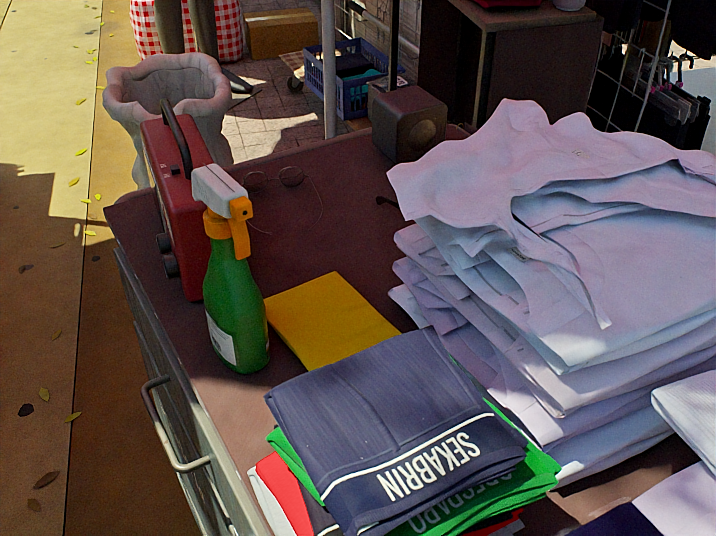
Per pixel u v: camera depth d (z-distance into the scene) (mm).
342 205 992
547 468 540
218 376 734
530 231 629
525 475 521
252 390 718
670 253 641
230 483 682
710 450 530
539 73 1369
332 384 555
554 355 570
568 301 599
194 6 2878
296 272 872
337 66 2621
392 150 1055
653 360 598
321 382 557
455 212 657
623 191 693
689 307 597
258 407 701
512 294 637
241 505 663
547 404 596
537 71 1366
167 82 2032
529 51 1339
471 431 517
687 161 728
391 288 847
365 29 2762
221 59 3323
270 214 974
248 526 658
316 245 917
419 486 484
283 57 2956
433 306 730
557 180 713
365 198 1007
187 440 906
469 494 505
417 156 1071
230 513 748
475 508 498
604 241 660
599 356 567
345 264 885
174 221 747
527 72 1364
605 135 773
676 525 515
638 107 1671
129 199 1066
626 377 588
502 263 649
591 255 642
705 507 522
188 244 769
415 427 518
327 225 953
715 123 2343
